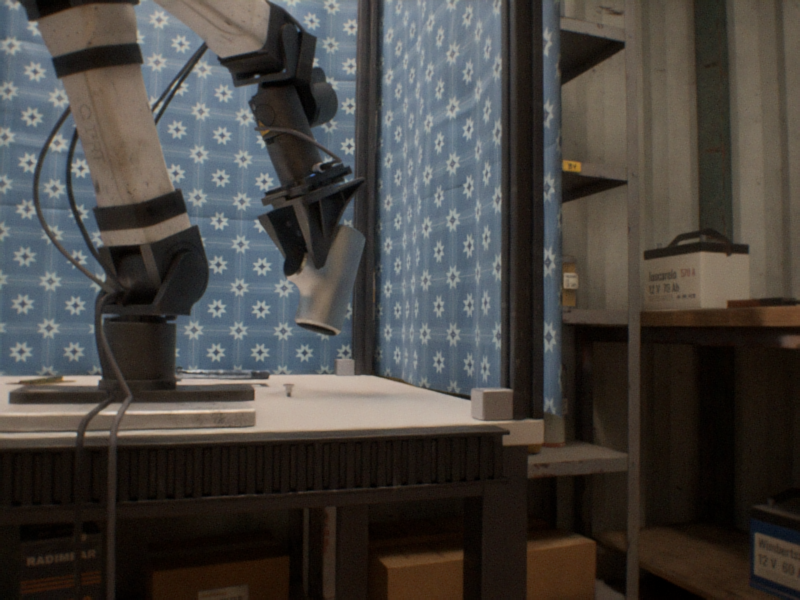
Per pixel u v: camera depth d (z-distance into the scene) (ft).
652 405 7.481
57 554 4.328
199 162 3.666
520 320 1.978
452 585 5.131
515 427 1.958
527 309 2.012
